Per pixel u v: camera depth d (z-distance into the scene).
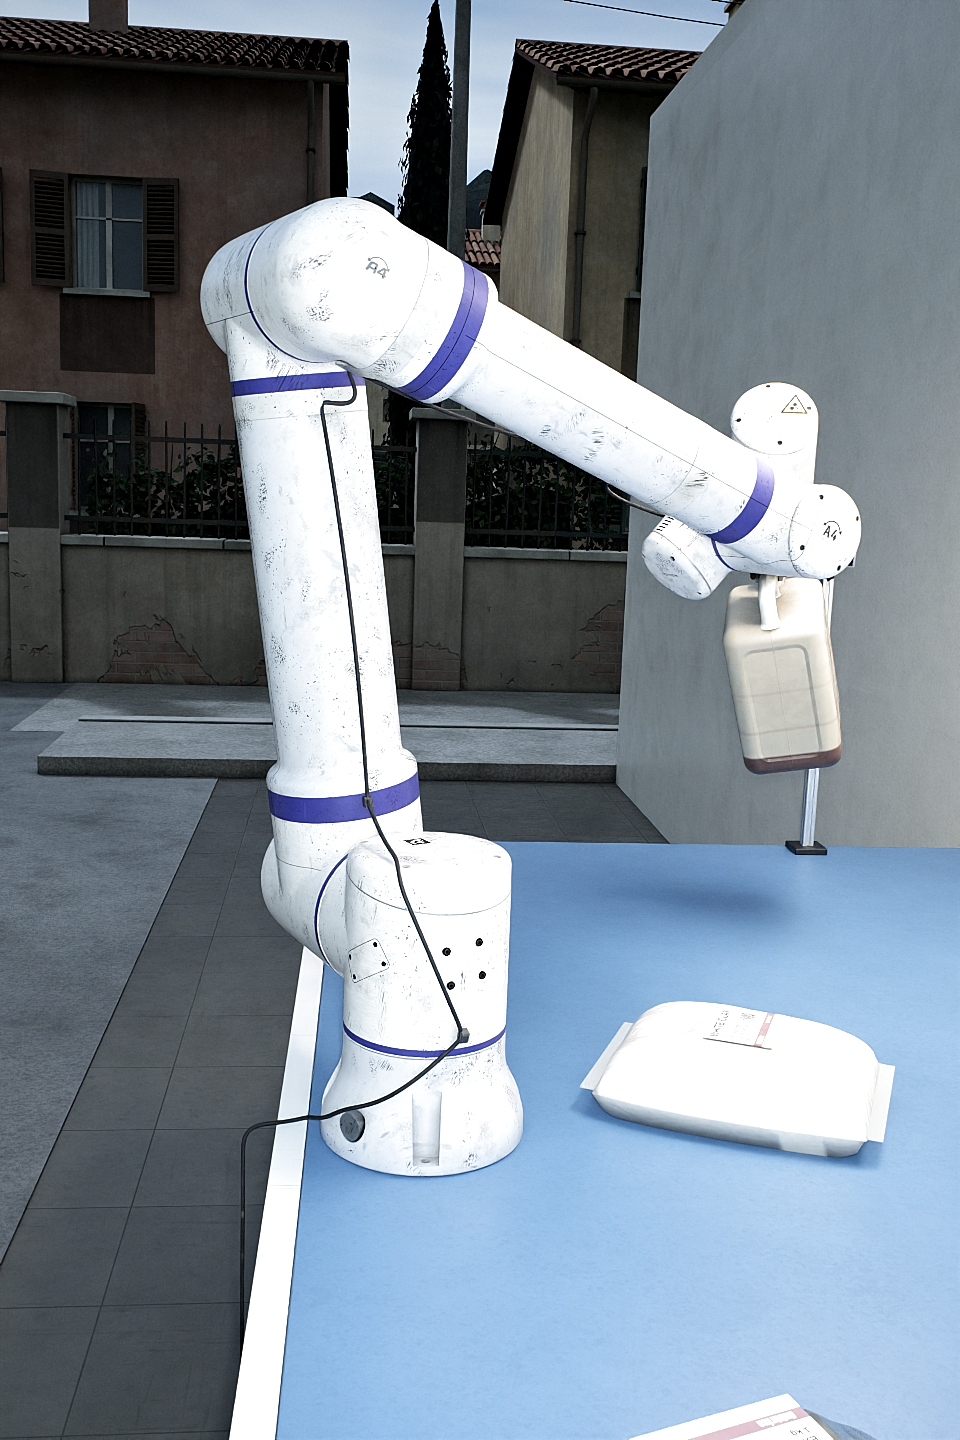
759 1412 0.811
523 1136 1.347
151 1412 2.090
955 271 3.081
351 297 1.152
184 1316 2.333
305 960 1.834
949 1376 0.998
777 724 1.871
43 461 9.190
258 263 1.211
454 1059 1.267
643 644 6.238
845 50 3.799
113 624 9.466
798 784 4.079
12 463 9.173
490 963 1.275
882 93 3.527
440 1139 1.258
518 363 1.249
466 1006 1.264
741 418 1.580
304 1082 1.458
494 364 1.241
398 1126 1.259
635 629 6.416
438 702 9.179
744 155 4.765
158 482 9.794
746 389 4.689
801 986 1.794
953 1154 1.342
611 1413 0.944
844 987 1.796
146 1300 2.375
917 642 3.249
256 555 1.357
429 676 9.694
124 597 9.442
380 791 1.380
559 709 9.065
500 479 10.046
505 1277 1.104
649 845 2.495
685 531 1.567
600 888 2.210
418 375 1.220
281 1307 1.058
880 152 3.533
